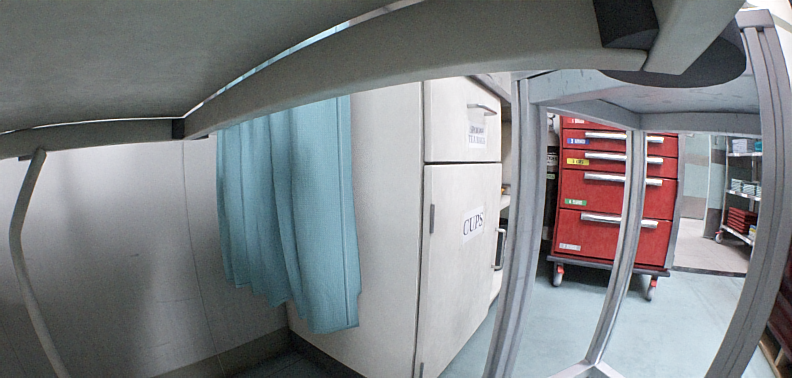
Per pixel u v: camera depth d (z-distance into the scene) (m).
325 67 0.165
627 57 0.068
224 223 0.566
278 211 0.423
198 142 0.596
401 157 0.497
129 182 0.471
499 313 0.425
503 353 0.408
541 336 0.863
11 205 0.226
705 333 0.505
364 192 0.563
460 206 0.579
